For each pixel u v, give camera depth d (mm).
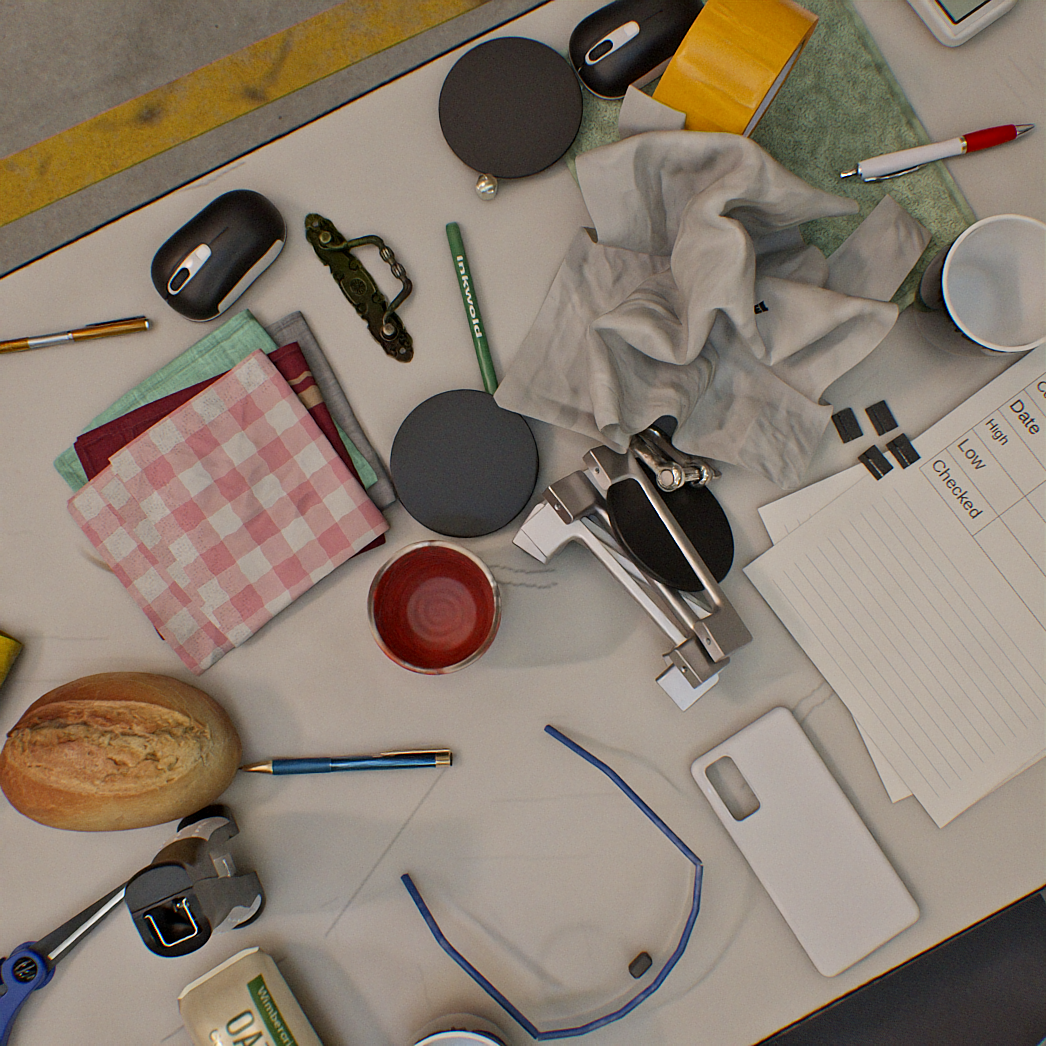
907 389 990
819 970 941
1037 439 982
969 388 990
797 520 976
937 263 910
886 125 1005
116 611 973
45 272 997
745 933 952
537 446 985
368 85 1769
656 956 950
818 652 967
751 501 982
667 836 919
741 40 893
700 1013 947
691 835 958
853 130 1005
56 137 1761
